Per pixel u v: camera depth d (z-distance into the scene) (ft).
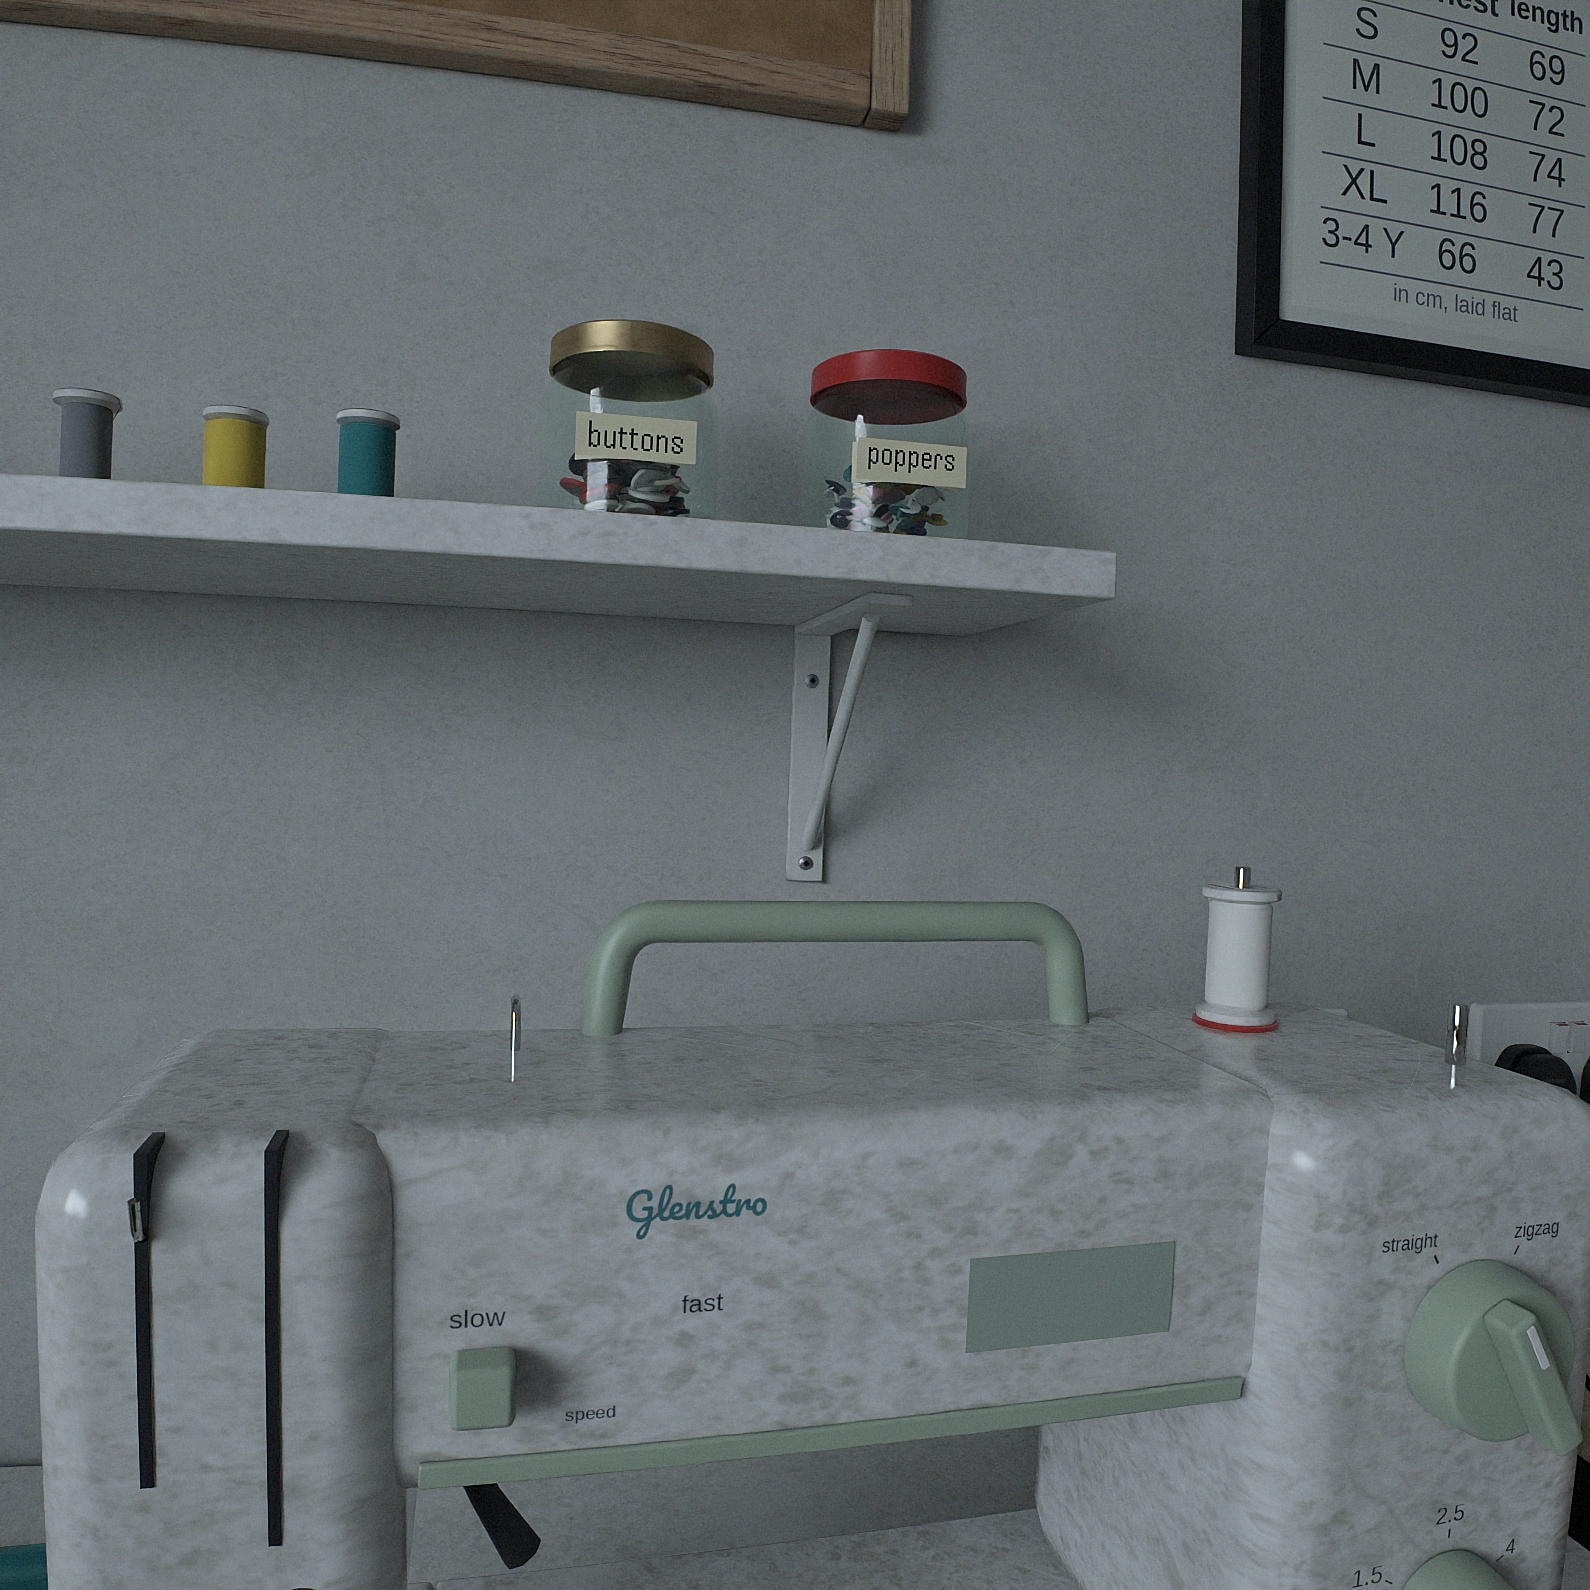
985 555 1.574
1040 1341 0.941
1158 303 2.249
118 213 1.856
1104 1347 0.957
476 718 2.014
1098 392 2.230
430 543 1.423
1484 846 2.463
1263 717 2.334
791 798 2.117
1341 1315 0.956
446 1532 1.754
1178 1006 1.367
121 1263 0.752
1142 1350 0.966
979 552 1.572
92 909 1.896
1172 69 2.235
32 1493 1.773
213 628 1.917
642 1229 0.861
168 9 1.791
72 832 1.884
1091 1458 1.248
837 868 2.161
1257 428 2.305
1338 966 2.397
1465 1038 1.119
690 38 1.993
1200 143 2.254
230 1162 0.783
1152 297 2.246
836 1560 1.347
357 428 1.550
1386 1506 0.976
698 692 2.093
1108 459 2.240
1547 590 2.471
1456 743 2.436
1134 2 2.213
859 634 1.766
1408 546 2.391
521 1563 1.128
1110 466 2.241
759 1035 1.167
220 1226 0.767
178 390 1.889
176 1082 0.916
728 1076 1.015
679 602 1.837
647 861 2.087
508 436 2.004
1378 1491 0.973
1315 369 2.328
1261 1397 0.983
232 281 1.898
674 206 2.046
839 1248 0.898
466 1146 0.847
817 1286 0.895
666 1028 1.182
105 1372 0.752
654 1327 0.866
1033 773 2.234
